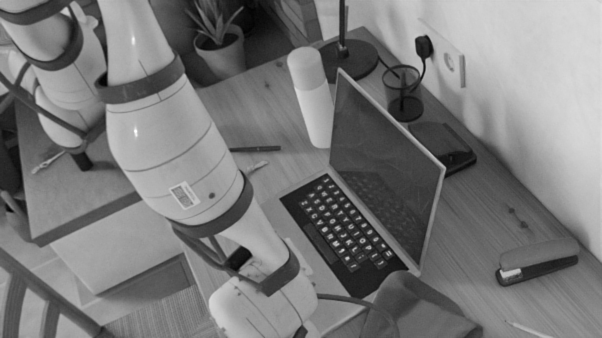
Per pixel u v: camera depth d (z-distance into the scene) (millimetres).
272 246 611
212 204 540
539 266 1042
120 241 1835
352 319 991
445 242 1093
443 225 1120
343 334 972
